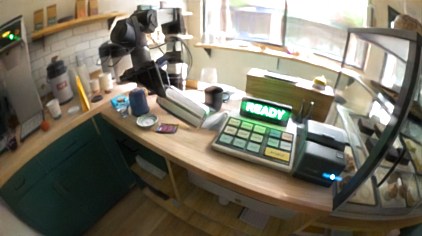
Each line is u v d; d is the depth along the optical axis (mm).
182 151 502
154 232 910
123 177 1068
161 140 546
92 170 795
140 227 928
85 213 718
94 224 830
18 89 431
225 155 489
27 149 375
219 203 762
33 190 363
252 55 1915
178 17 552
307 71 1633
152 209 1093
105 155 884
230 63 2125
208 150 508
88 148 754
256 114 555
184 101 359
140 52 361
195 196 800
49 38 654
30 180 358
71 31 820
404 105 111
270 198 354
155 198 1084
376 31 196
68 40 826
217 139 509
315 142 373
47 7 466
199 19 2019
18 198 235
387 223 155
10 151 305
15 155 307
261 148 464
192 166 456
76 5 677
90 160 777
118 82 1030
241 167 444
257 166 444
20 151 344
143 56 364
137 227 923
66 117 650
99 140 826
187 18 2097
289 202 328
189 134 579
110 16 971
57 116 612
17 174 276
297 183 374
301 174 368
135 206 1092
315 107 627
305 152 341
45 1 463
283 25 1567
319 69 1536
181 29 592
